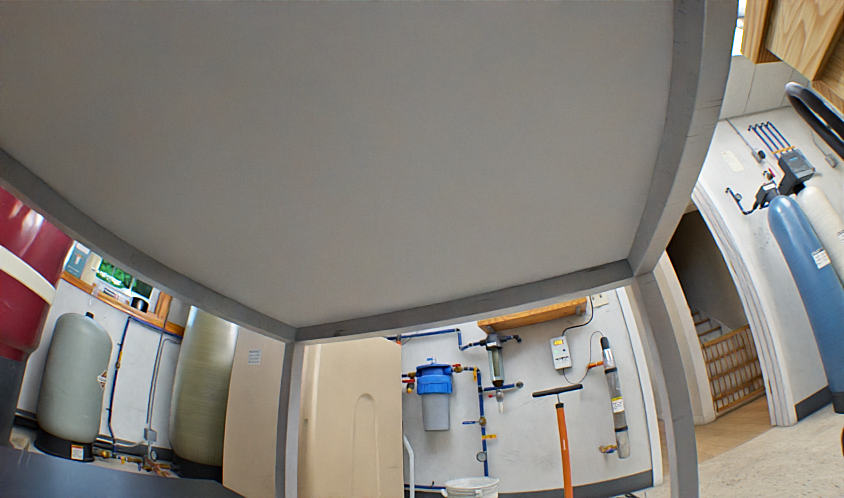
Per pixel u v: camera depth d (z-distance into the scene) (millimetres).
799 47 92
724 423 1232
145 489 141
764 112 1204
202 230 418
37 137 169
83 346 801
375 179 353
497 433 1377
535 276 600
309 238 454
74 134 200
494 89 252
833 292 452
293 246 472
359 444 1090
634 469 955
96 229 358
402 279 587
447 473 1369
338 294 643
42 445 408
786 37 102
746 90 1126
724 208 1246
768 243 990
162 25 148
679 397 374
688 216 2949
